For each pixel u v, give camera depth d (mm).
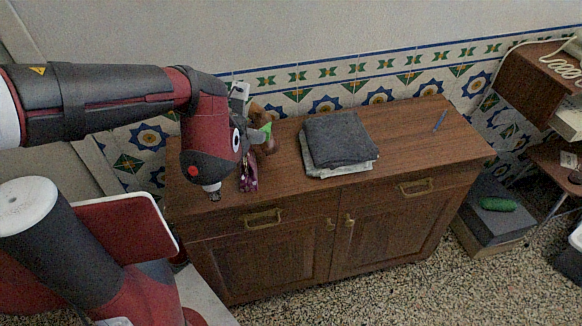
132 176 1195
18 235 357
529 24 1133
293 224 1060
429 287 1551
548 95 1068
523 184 1935
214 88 546
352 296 1528
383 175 969
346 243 1235
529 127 1548
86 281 457
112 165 1139
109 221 452
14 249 371
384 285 1560
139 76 449
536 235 1626
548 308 1479
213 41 922
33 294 561
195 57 943
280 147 1055
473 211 1564
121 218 452
